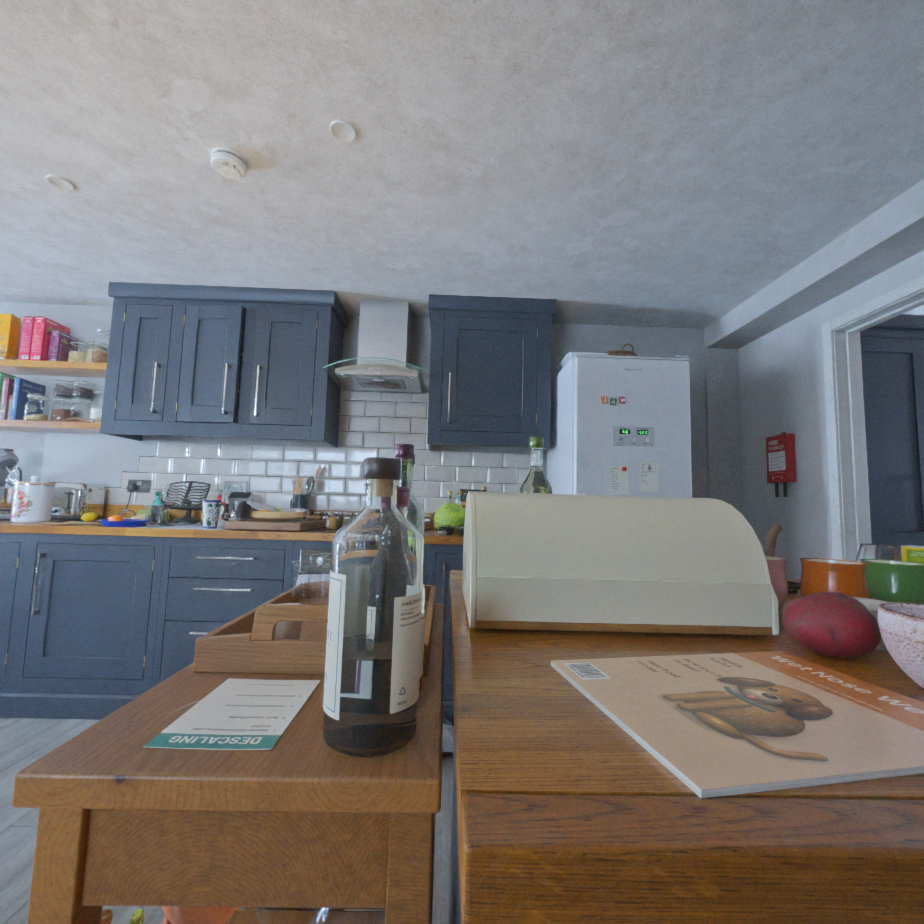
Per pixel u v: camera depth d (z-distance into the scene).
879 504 2.401
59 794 0.337
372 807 0.341
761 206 1.840
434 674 0.557
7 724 2.095
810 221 1.925
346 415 2.963
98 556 2.253
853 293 2.191
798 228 1.975
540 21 1.164
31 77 1.362
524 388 2.673
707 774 0.265
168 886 0.349
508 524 0.613
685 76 1.300
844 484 2.223
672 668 0.443
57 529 2.236
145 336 2.654
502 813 0.234
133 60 1.300
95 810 0.353
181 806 0.338
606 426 2.292
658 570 0.586
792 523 2.532
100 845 0.351
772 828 0.229
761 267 2.296
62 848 0.344
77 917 0.345
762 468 2.787
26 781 0.337
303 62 1.291
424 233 2.090
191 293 2.655
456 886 0.690
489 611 0.564
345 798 0.342
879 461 2.422
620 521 0.625
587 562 0.586
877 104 1.371
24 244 2.279
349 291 2.687
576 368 2.317
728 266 2.295
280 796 0.341
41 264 2.474
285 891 0.351
